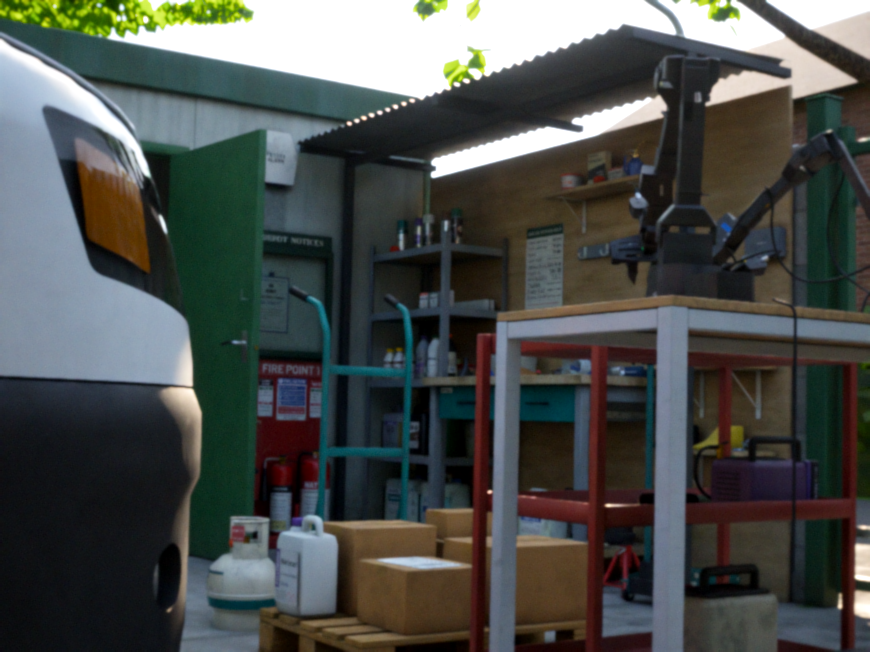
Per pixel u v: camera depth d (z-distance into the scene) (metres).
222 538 5.809
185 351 1.625
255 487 6.481
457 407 6.046
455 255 6.825
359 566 3.500
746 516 2.711
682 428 1.851
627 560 5.076
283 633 3.610
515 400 2.232
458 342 6.974
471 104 5.823
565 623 3.539
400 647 3.817
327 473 6.677
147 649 1.515
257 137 5.802
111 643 1.454
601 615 2.482
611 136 5.997
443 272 6.416
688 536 4.658
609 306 1.980
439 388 6.193
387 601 3.361
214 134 6.624
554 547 3.568
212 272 6.045
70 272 1.408
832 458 4.880
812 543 4.881
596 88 5.221
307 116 6.938
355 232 7.075
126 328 1.474
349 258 6.946
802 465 2.903
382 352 7.137
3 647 1.334
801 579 4.935
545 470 6.262
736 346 2.512
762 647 2.750
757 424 5.124
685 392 1.857
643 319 1.909
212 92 6.573
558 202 6.307
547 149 6.408
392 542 3.652
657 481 1.856
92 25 7.567
